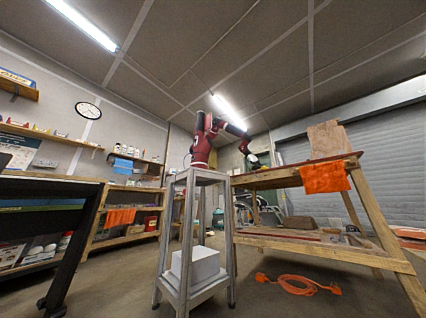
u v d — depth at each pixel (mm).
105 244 1697
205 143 1042
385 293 846
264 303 736
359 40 1914
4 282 1290
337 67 2232
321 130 921
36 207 1191
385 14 1709
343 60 2138
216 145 4710
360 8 1631
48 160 1710
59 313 764
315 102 2931
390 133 2414
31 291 1068
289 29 1730
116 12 1561
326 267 1134
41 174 1227
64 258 949
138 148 2511
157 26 1657
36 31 1752
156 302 738
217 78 2289
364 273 1056
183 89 2472
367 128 2602
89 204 1015
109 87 2416
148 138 2853
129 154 2345
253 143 4029
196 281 665
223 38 1776
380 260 624
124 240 1851
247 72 2212
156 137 3016
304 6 1563
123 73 2180
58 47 1885
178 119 3279
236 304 733
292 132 3127
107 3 1506
